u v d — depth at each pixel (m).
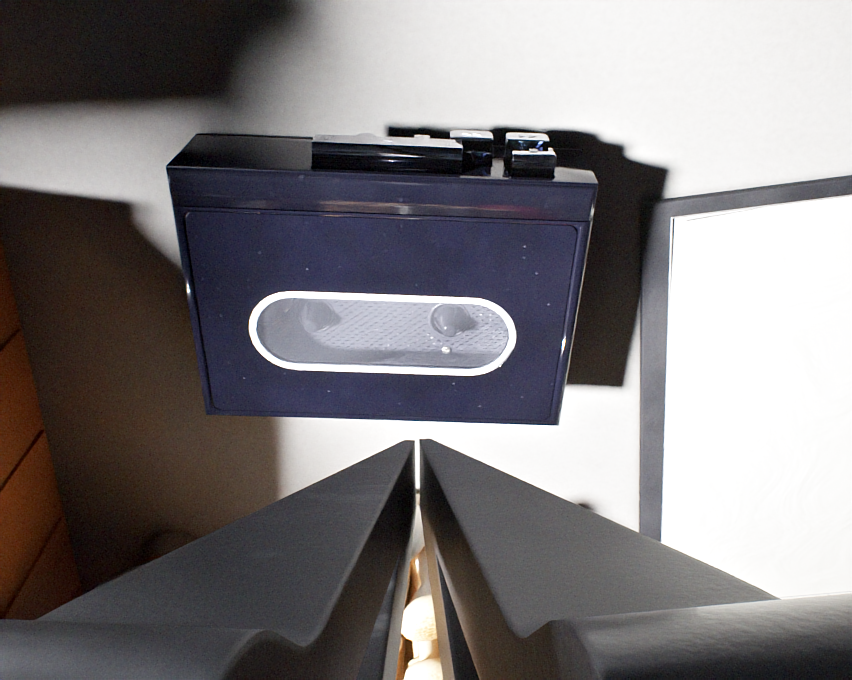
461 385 0.228
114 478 0.291
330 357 0.239
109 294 0.247
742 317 0.247
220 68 0.208
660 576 0.052
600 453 0.284
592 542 0.059
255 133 0.218
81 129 0.217
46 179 0.226
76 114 0.215
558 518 0.065
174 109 0.214
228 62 0.207
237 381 0.228
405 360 0.239
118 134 0.218
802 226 0.229
